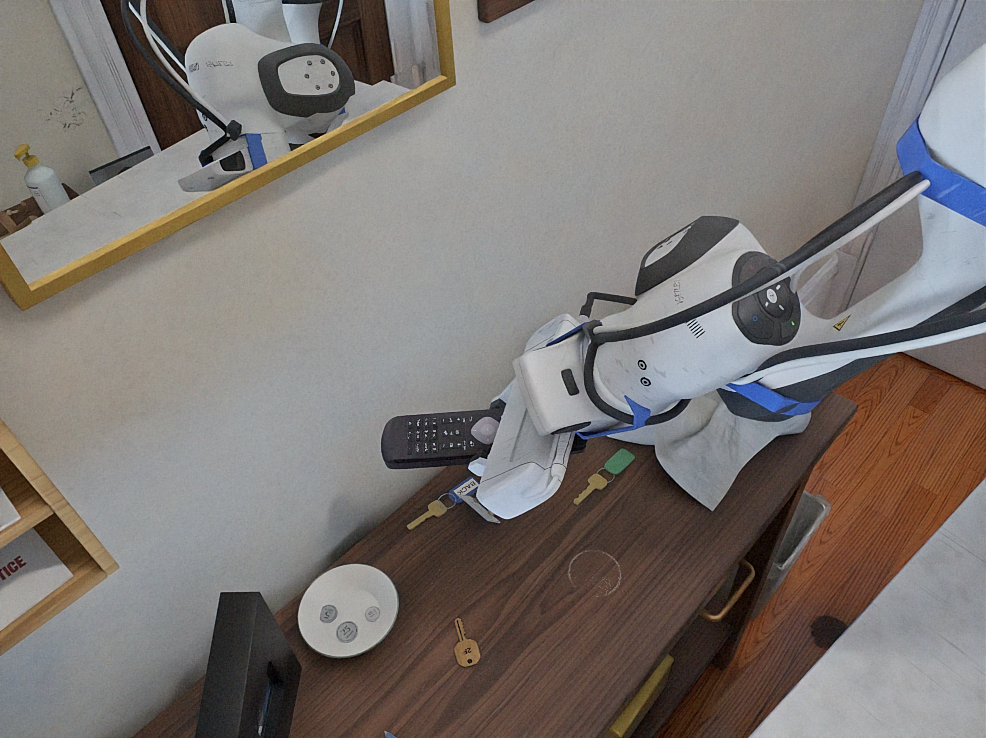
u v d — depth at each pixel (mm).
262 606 690
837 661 762
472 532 908
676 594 841
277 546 852
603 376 579
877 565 1720
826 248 442
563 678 783
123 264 554
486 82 745
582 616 828
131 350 593
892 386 2085
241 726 635
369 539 908
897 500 1835
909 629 781
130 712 801
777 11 1136
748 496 924
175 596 766
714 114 1144
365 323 782
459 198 798
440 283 843
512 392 715
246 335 672
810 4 1210
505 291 949
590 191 986
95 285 546
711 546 879
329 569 883
